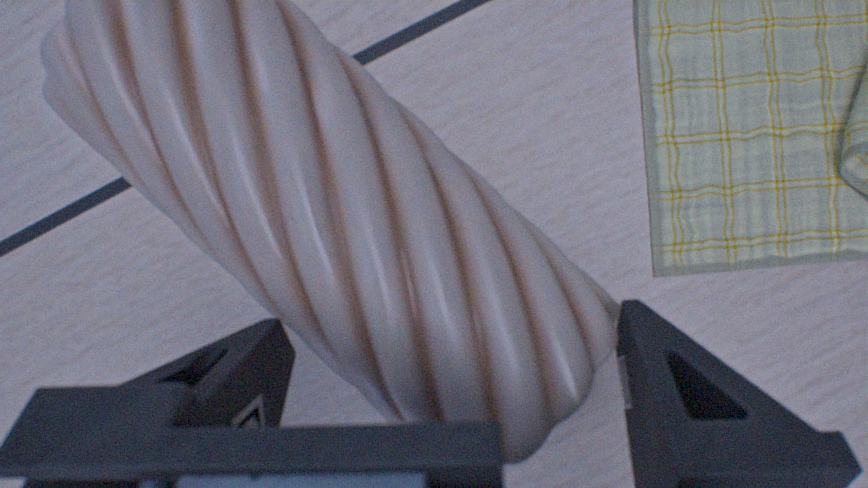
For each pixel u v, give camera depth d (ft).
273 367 0.440
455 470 0.259
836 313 0.614
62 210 0.616
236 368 0.375
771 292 0.614
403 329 0.396
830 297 0.613
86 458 0.282
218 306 0.619
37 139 0.613
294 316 0.429
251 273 0.437
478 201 0.427
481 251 0.405
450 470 0.259
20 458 0.287
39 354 0.624
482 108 0.607
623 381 0.435
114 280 0.619
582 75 0.605
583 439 0.623
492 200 0.452
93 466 0.278
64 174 0.614
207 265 0.617
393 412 0.452
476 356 0.397
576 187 0.610
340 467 0.262
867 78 0.578
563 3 0.601
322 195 0.392
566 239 0.613
